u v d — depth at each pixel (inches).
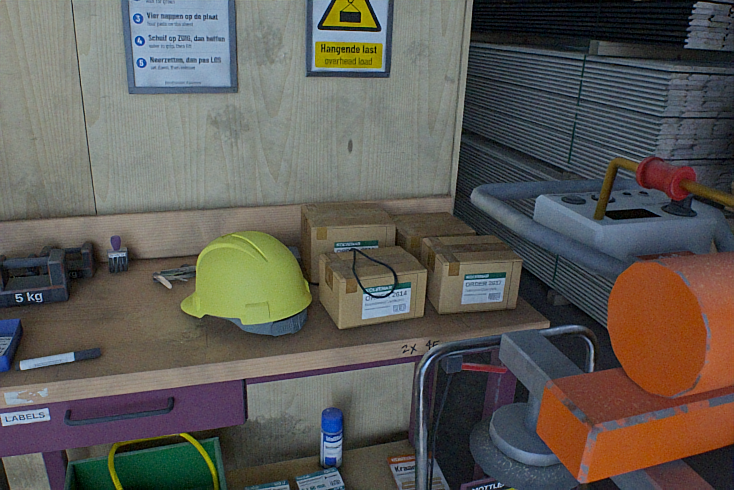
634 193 31.77
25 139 52.89
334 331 45.15
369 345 43.52
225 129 58.10
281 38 56.54
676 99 97.87
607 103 110.53
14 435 39.25
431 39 61.01
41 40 50.40
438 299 48.26
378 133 63.05
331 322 46.47
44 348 40.96
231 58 55.30
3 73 50.40
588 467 14.76
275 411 72.13
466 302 48.45
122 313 46.36
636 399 15.47
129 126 55.28
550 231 26.73
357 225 52.09
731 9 92.22
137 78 53.65
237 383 43.04
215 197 60.28
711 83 98.42
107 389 38.42
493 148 157.40
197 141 57.70
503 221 29.10
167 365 39.78
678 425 15.28
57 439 40.33
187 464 63.01
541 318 48.40
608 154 112.17
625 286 16.16
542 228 26.91
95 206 57.17
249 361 40.92
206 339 43.23
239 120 58.19
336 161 62.79
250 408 70.88
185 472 63.30
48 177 54.69
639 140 104.19
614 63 108.13
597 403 15.26
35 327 43.63
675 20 93.92
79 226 53.73
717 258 15.25
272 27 55.92
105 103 53.90
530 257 139.83
